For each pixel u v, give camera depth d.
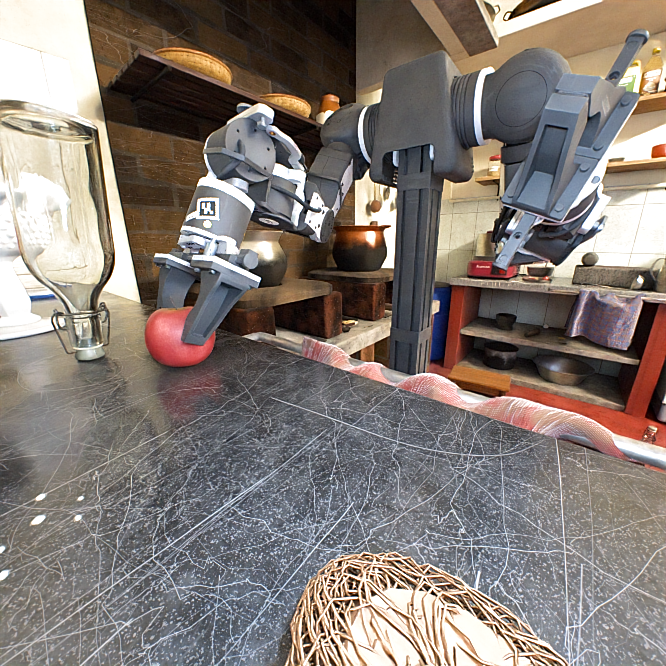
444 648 0.064
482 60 1.874
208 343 0.287
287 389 0.244
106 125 0.915
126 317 0.487
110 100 0.908
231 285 0.243
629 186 1.785
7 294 0.390
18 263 0.820
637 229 1.823
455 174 0.465
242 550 0.116
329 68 1.572
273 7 1.262
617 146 1.796
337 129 0.530
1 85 0.731
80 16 0.823
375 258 1.446
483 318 2.510
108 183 0.953
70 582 0.103
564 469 0.155
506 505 0.134
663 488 0.141
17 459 0.164
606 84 0.157
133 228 1.023
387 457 0.166
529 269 2.075
